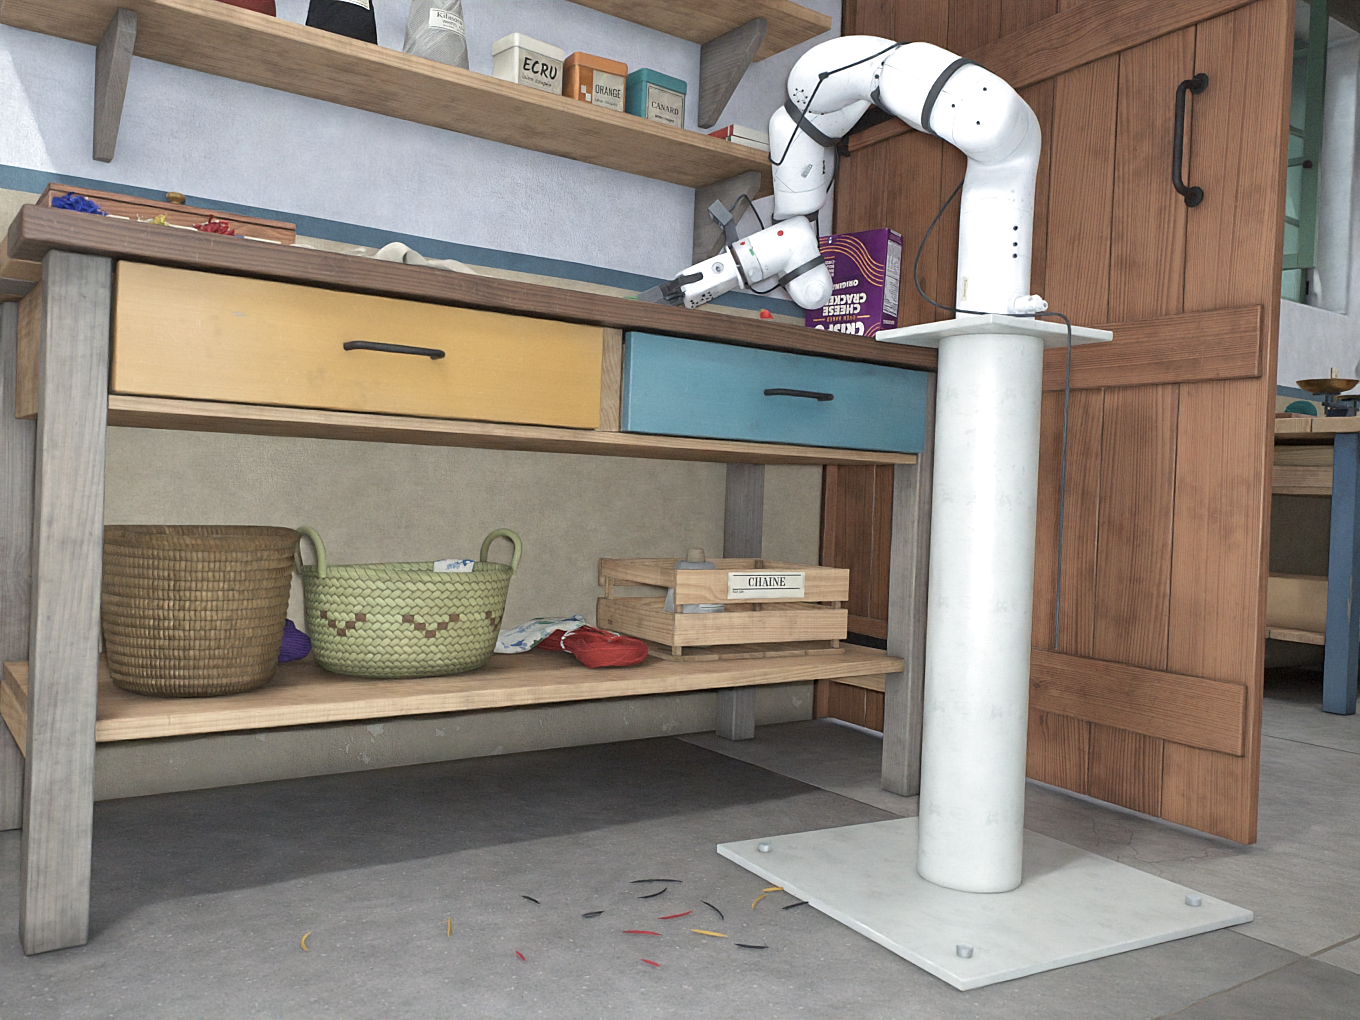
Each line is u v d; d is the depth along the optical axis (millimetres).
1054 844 1693
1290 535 3898
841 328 2030
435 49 1857
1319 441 3369
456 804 1821
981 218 1490
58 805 1208
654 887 1476
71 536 1207
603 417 1593
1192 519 1821
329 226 1943
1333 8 3931
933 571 1520
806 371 1785
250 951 1231
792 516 2577
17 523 1597
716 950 1281
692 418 1658
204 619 1363
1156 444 1882
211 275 1266
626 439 1616
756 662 1859
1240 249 1764
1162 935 1356
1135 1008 1177
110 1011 1084
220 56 1742
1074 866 1594
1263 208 1734
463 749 2120
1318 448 3236
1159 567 1870
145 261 1245
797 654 1954
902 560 1988
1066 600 2031
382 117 1992
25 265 1301
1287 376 3854
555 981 1184
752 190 2241
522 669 1695
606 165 2239
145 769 1801
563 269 2211
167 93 1788
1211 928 1402
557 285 2204
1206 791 1787
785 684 2580
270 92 1880
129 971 1171
